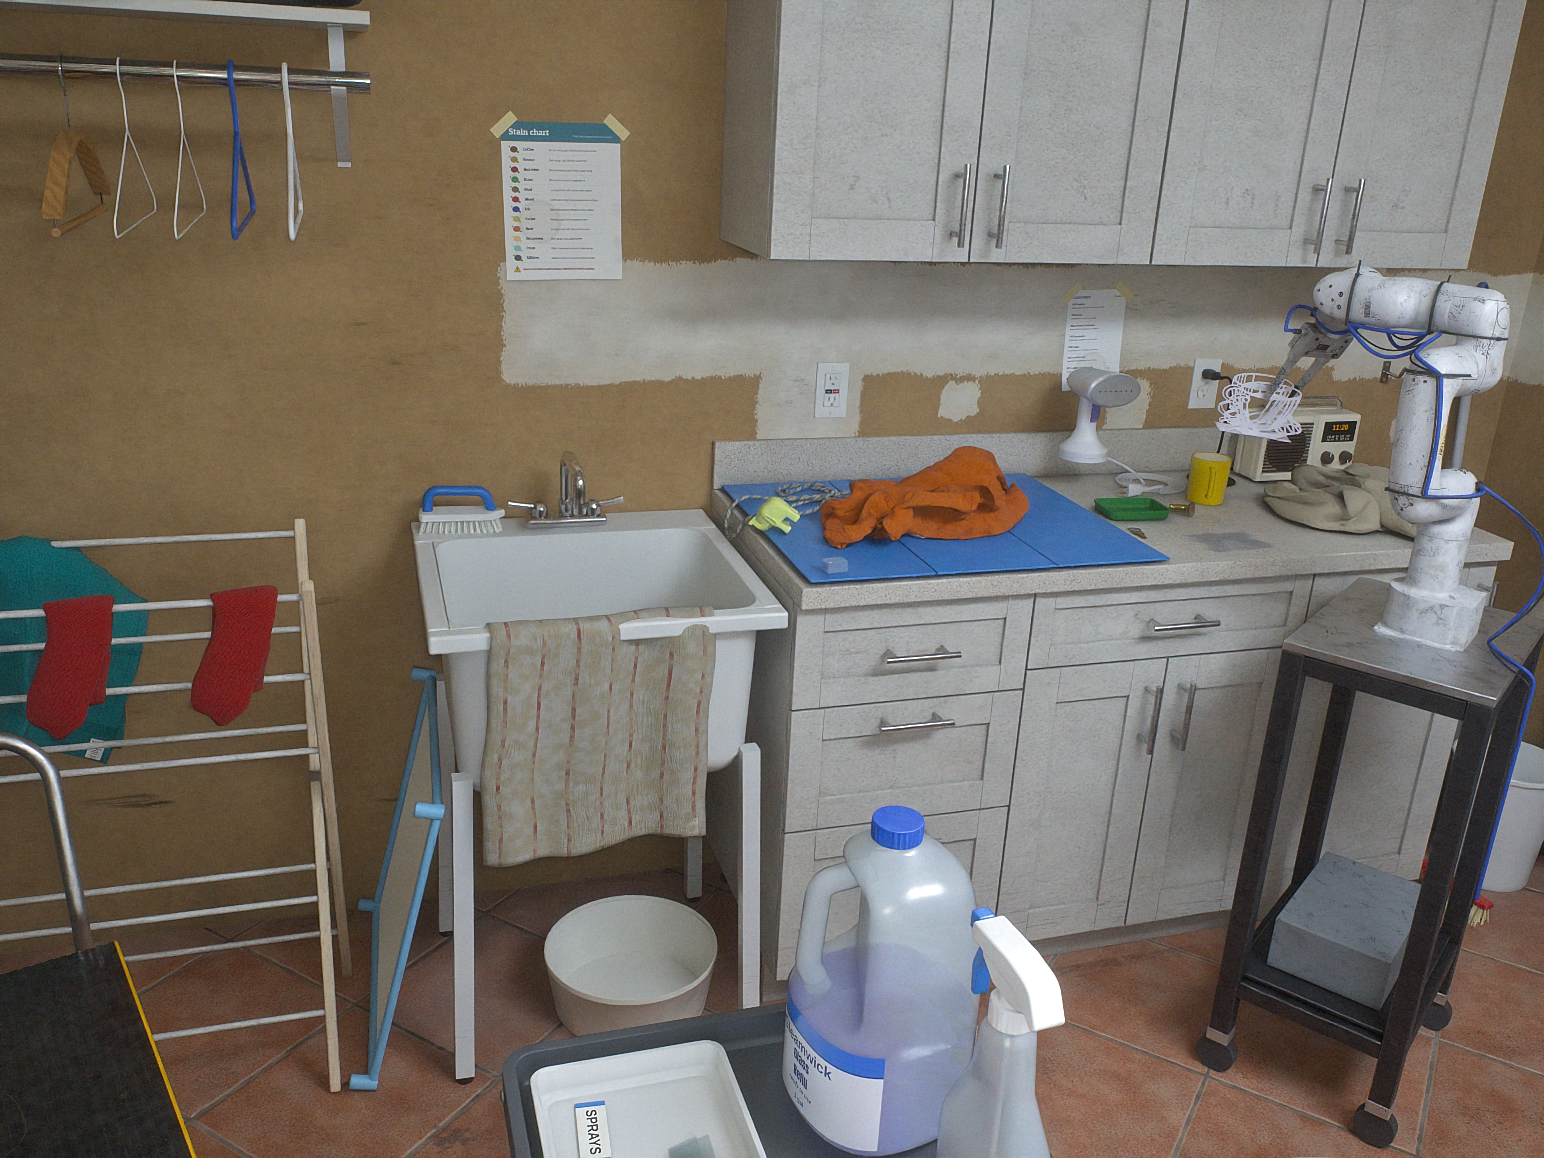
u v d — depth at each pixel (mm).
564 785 2142
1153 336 2882
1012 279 2733
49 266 2192
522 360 2483
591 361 2524
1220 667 2514
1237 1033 2529
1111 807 2556
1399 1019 2173
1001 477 2556
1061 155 2328
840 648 2252
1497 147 2986
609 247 2458
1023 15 2212
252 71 1929
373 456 2460
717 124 2443
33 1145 1307
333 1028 2252
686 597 2589
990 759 2422
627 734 2172
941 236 2303
